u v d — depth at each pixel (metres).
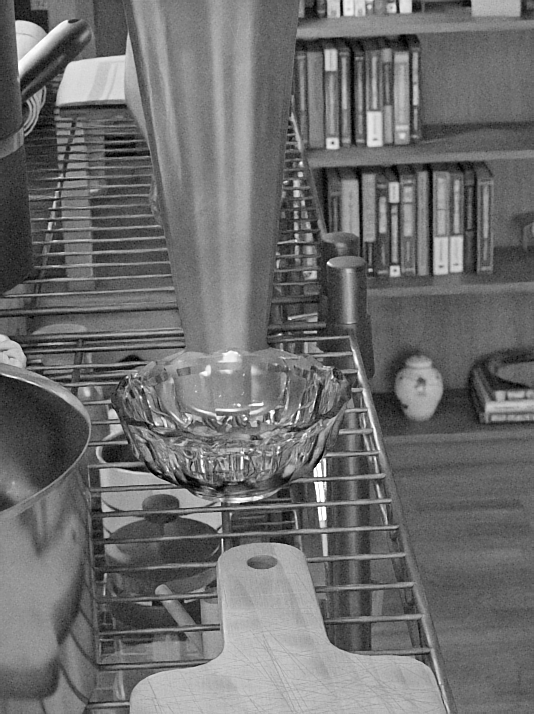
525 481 4.136
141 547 1.524
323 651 0.739
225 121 0.967
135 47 0.983
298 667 0.727
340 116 4.013
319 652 0.738
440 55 4.149
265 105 0.975
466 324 4.376
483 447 4.213
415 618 0.802
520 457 4.226
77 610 0.712
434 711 0.693
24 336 1.157
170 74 0.960
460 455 4.217
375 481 1.001
